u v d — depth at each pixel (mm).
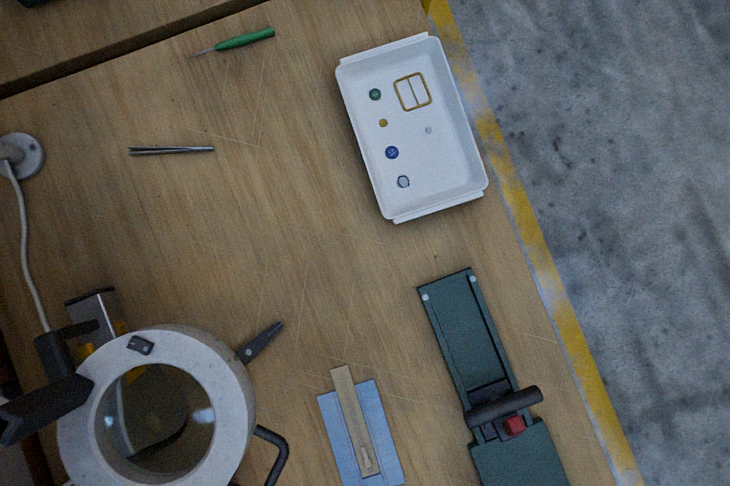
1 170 554
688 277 1450
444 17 1487
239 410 362
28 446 554
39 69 568
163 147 553
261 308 554
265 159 562
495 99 1475
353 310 554
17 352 553
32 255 558
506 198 1462
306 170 561
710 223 1457
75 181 561
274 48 567
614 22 1485
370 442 545
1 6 570
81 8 570
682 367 1439
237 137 563
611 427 1432
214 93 565
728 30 1483
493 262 556
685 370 1438
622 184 1463
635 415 1433
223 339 553
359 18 569
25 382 551
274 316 554
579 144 1468
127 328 547
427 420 548
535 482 531
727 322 1444
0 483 470
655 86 1476
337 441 545
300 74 566
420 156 557
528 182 1464
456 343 548
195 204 560
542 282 1451
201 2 570
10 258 558
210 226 559
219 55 567
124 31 569
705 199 1460
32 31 569
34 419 300
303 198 560
